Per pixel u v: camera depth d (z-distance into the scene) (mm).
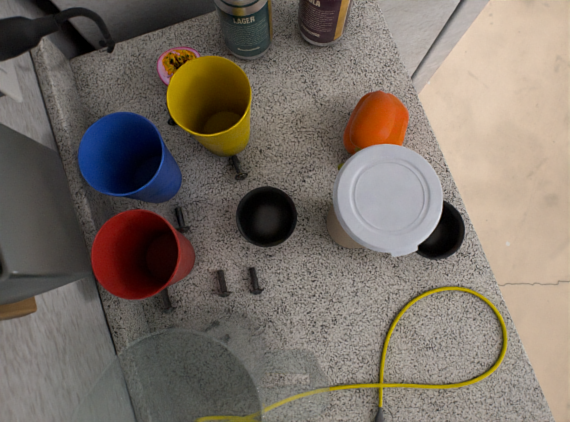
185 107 453
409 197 322
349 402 480
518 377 483
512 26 1518
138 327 460
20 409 268
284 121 527
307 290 498
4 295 228
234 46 501
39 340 311
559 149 1452
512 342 489
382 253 504
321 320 493
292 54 540
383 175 324
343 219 318
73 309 373
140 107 530
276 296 497
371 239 316
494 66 1496
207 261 502
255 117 528
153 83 535
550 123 1466
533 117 1469
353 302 496
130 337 430
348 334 490
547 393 1337
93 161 421
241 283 499
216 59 414
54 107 457
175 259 499
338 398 480
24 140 243
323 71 537
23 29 286
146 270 489
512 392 481
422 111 529
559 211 1421
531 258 1398
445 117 1468
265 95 532
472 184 1434
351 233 321
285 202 479
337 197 321
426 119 528
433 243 496
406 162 325
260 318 493
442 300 496
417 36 923
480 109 1473
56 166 272
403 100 531
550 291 1383
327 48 542
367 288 498
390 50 541
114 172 463
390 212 320
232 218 510
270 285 499
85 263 265
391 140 456
